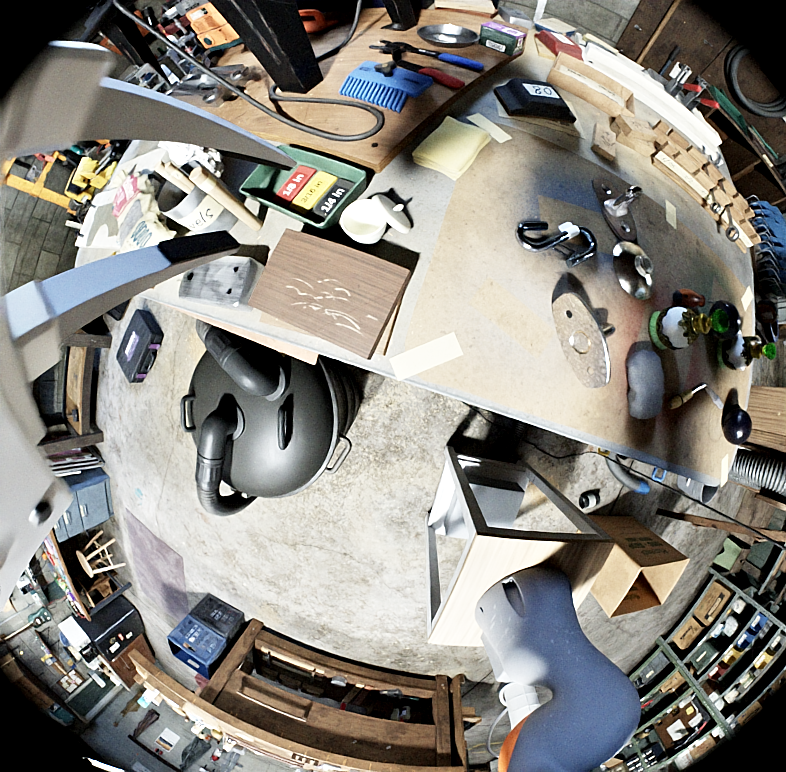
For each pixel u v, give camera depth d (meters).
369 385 1.205
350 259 0.238
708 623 0.679
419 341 0.274
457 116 0.254
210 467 0.529
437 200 0.264
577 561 0.460
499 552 0.473
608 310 0.253
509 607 0.405
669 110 0.179
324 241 0.239
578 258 0.241
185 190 0.215
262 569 1.315
